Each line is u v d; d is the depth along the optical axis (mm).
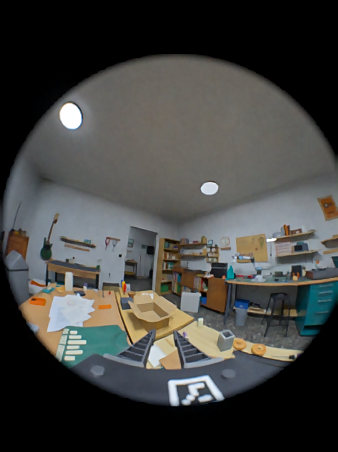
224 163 1214
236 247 1926
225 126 660
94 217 1923
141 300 644
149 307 645
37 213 806
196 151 1102
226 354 199
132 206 2725
